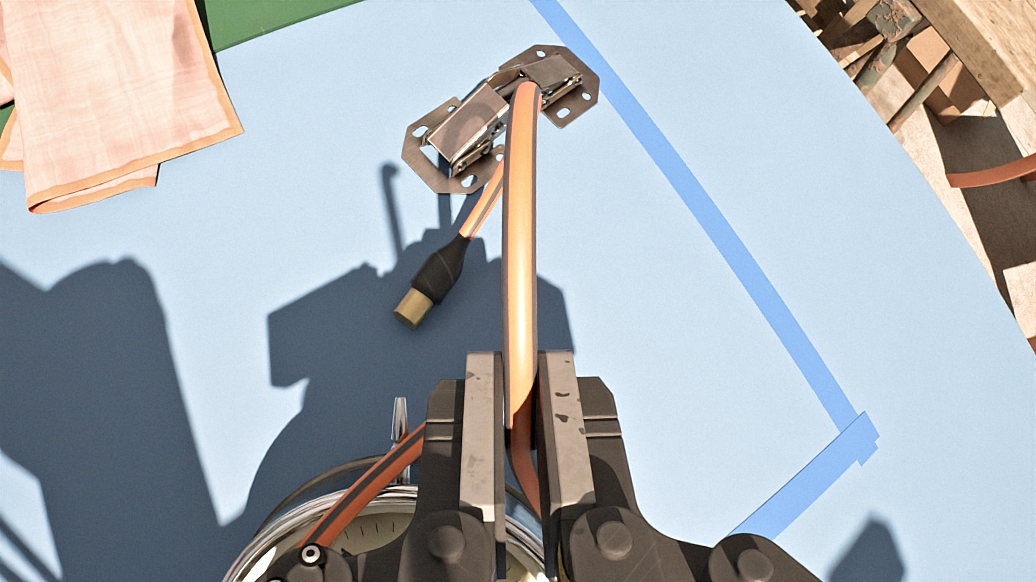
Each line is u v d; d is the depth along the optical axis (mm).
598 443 98
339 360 227
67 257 214
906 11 493
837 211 309
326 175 251
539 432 108
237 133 247
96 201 224
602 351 251
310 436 215
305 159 251
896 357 286
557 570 91
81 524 185
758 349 269
